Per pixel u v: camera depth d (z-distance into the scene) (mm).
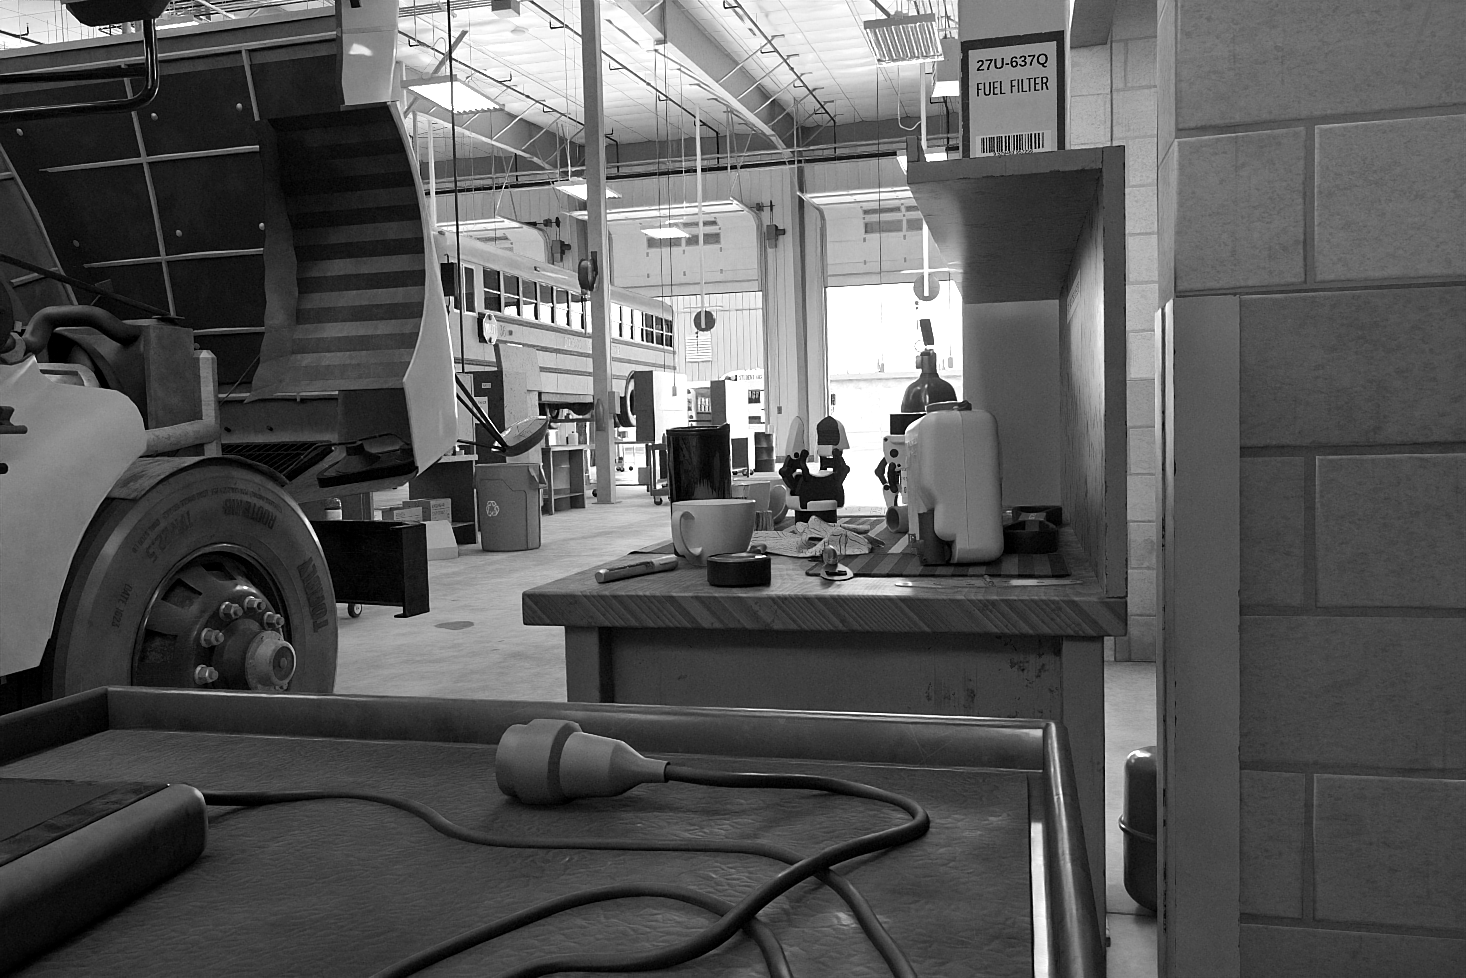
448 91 13060
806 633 1211
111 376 3600
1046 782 525
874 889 440
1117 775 3394
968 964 377
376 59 3882
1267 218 1430
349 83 3762
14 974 388
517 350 13457
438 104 13634
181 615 2697
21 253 4506
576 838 493
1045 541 1433
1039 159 1065
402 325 3794
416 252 3799
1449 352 1389
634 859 477
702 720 628
